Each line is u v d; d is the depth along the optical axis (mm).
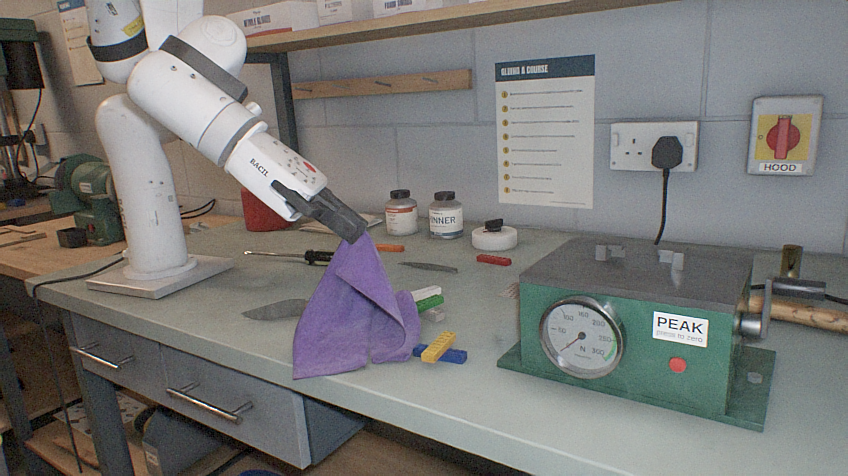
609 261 613
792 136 851
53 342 2661
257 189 638
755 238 984
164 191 981
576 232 1165
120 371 961
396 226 1225
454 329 744
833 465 449
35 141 2402
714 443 484
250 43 1255
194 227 1569
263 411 808
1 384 1824
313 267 1050
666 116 1014
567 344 578
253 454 1578
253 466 1527
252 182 636
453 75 1216
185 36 655
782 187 941
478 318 774
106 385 1190
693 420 518
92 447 1817
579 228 1162
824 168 902
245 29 1305
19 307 3143
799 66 887
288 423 780
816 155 904
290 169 644
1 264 1427
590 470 475
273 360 694
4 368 1808
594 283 552
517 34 1131
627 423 520
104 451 1201
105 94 2064
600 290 545
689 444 485
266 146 649
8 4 2306
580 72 1079
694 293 511
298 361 669
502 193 1241
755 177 960
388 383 619
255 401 813
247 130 677
